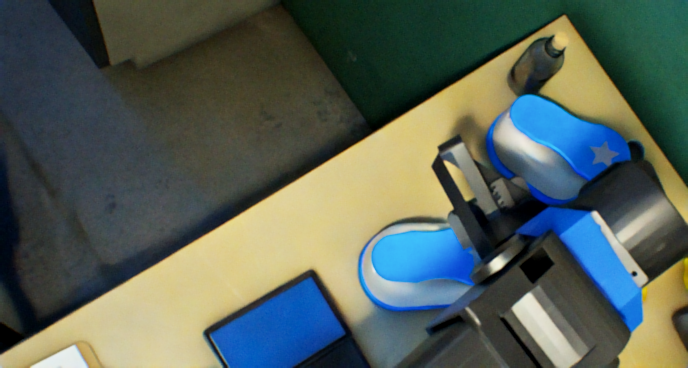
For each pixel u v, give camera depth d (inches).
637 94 35.12
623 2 32.74
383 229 29.77
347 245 29.18
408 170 30.67
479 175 19.90
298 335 27.32
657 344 32.36
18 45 55.64
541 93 33.43
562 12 36.10
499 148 31.00
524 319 13.20
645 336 32.28
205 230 56.50
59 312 52.48
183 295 26.98
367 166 30.16
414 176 30.69
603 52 35.37
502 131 30.55
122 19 49.88
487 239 19.13
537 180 31.01
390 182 30.31
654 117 35.07
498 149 31.10
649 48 32.99
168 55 58.45
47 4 56.88
